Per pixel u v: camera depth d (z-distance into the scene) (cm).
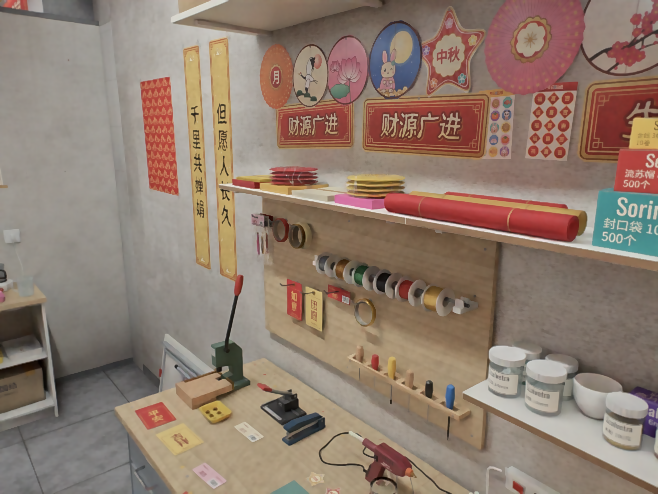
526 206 104.1
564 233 90.8
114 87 331.9
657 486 84.9
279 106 189.4
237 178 184.8
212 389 187.8
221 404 182.5
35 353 310.0
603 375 107.4
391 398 156.4
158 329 335.7
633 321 103.8
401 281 140.3
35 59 317.4
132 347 388.6
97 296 366.4
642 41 95.4
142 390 349.8
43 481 261.4
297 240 184.8
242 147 215.9
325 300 181.2
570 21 104.5
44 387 335.8
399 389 157.6
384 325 158.6
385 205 124.7
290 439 163.2
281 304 205.2
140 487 180.2
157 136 287.5
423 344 146.8
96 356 373.8
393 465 135.2
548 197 113.7
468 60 124.1
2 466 273.4
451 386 136.3
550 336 118.2
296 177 164.6
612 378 108.8
